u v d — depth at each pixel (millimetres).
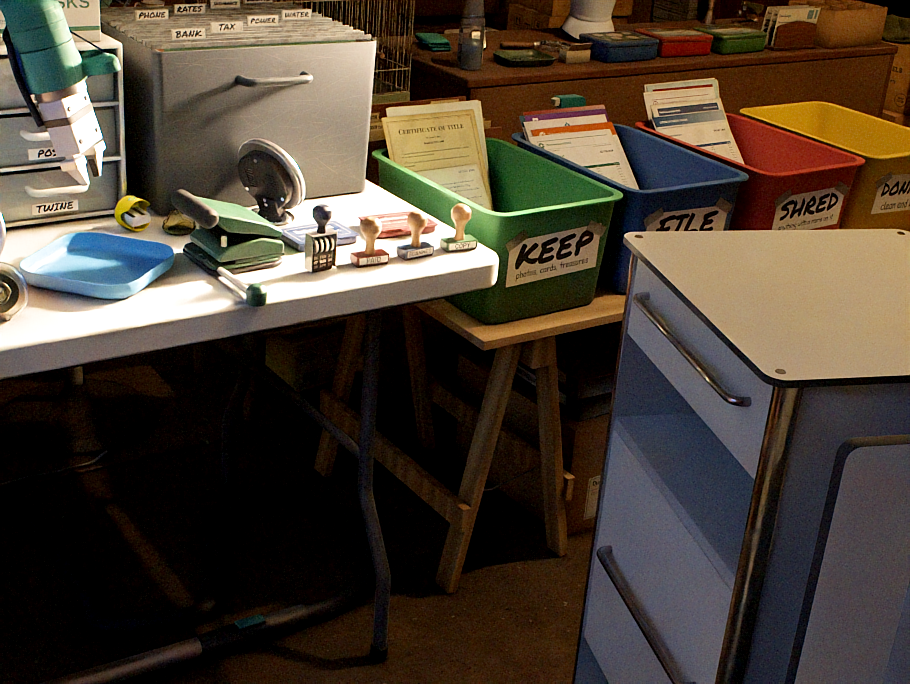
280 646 2242
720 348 1489
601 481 1865
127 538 2505
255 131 2054
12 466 2714
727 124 2840
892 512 1331
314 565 2472
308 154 2126
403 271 1897
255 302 1730
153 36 1982
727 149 2812
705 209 2406
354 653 2241
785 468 1395
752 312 1497
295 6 2300
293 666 2196
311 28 2141
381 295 1863
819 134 3079
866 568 1355
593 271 2301
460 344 3055
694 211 2391
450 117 2472
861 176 2677
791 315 1498
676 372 1611
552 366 2339
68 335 1609
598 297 2375
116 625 2216
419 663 2230
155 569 2420
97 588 2352
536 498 2681
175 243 1928
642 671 1752
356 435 2633
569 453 2561
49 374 3113
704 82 2837
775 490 1403
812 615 1364
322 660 2217
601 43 3176
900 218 2784
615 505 1830
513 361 2277
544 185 2422
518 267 2186
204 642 2171
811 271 1641
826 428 1392
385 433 2976
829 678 1411
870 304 1551
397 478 2795
